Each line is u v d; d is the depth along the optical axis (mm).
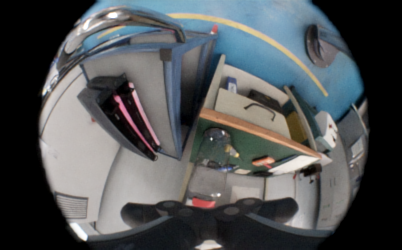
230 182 707
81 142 249
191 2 347
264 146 306
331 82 378
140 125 308
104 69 159
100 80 163
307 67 490
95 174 353
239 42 612
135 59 143
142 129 329
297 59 497
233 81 706
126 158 665
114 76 183
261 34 481
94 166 353
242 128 257
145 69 165
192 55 388
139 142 325
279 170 498
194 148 456
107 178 512
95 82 155
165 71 169
